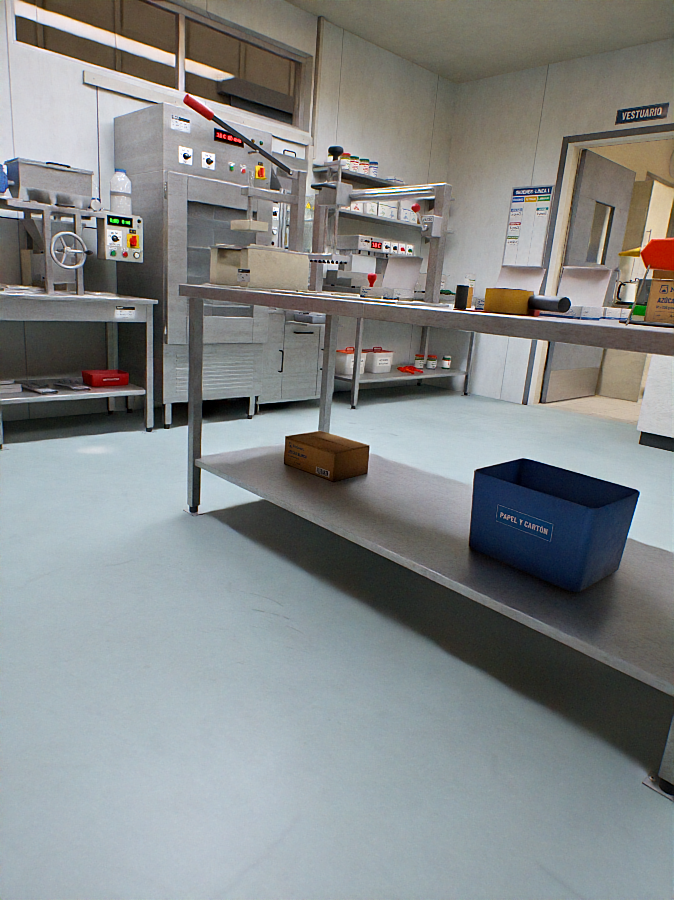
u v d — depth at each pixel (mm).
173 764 1128
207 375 3620
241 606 1690
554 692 1420
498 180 5223
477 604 1799
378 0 3943
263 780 1108
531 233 5054
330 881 929
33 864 921
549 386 5377
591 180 5032
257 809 1046
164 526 2186
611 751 1245
